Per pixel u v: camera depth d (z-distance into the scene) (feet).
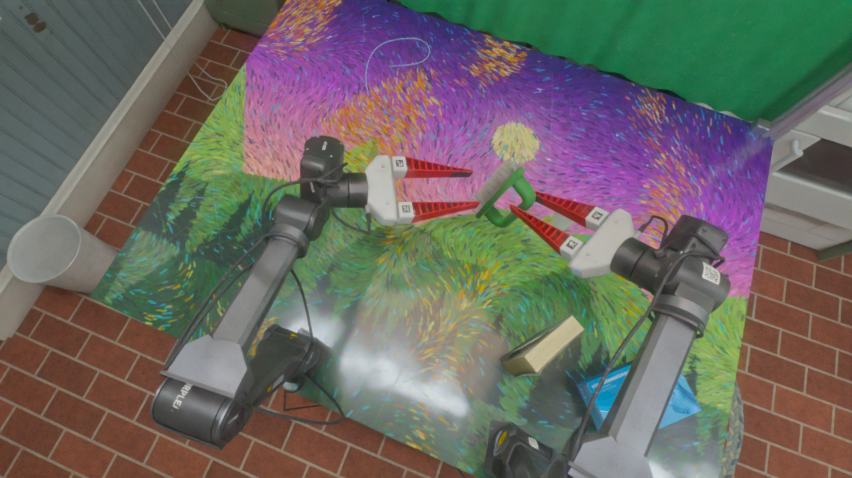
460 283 3.129
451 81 3.698
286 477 4.930
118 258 3.174
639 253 1.958
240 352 1.661
